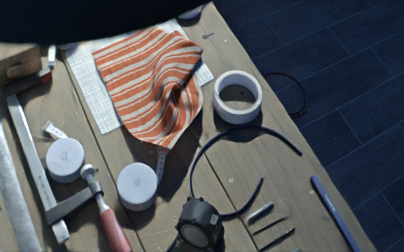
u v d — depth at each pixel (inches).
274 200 36.49
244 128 39.70
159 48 42.83
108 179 36.66
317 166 38.20
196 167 37.61
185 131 39.26
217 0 96.60
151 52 42.82
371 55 91.45
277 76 87.23
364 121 83.16
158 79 40.39
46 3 6.88
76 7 6.95
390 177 77.56
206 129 39.46
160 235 34.60
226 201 36.26
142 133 38.65
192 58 42.17
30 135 38.23
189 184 36.83
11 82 40.15
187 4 7.51
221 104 39.52
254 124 39.95
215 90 40.22
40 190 35.23
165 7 7.33
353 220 35.89
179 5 7.44
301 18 95.37
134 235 34.48
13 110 38.86
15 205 34.98
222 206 36.03
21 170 36.59
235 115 39.23
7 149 37.42
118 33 7.21
